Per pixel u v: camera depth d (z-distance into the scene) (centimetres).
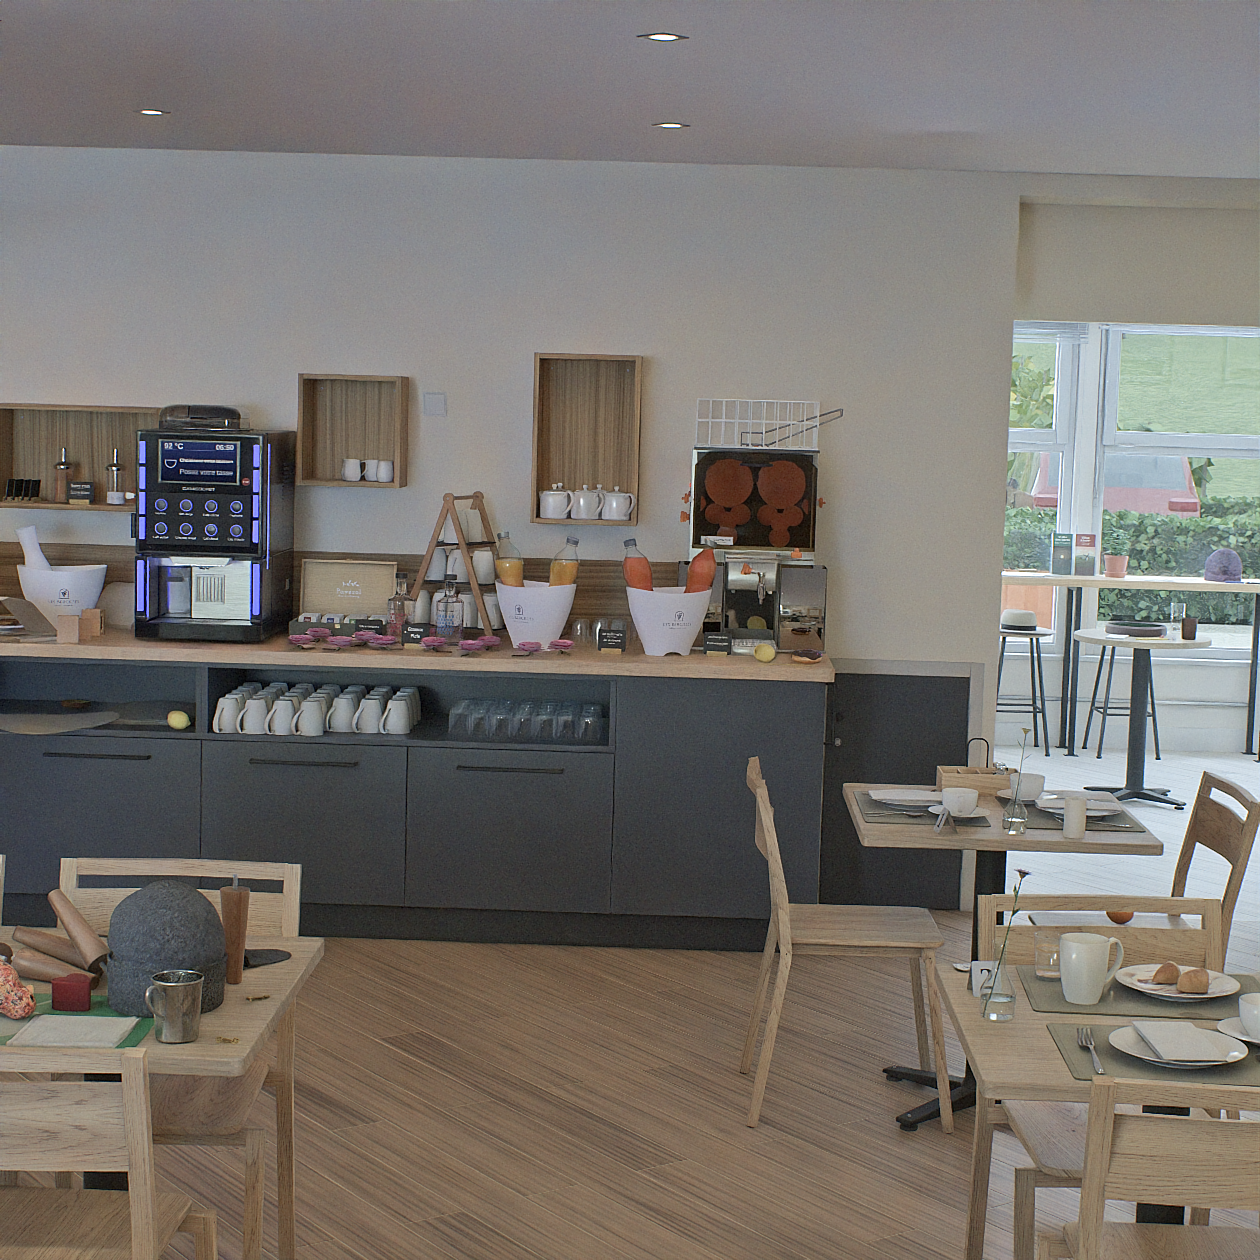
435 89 583.7
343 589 750.4
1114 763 1105.5
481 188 752.3
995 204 748.2
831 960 699.5
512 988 655.7
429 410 759.3
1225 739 1152.9
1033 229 778.2
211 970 353.2
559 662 692.5
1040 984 385.3
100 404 763.3
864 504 759.7
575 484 760.4
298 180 753.6
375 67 546.9
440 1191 487.8
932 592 762.2
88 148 754.4
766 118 623.9
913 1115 539.0
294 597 766.3
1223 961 530.0
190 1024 337.4
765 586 724.4
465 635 756.4
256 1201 389.7
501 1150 515.4
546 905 702.6
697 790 697.5
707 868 700.0
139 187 755.3
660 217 751.6
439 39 500.3
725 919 706.6
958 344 753.3
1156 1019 366.6
